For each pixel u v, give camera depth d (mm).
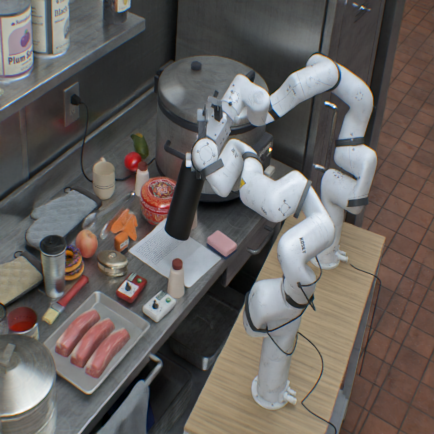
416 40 6658
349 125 2584
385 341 3866
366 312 3120
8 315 2320
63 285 2494
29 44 2199
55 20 2273
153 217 2804
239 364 2404
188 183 2414
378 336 3887
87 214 2796
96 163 2901
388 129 5448
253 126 2825
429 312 4060
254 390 2318
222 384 2336
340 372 2422
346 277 2766
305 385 2367
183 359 3298
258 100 2437
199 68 2920
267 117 2549
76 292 2507
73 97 2836
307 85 2473
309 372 2409
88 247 2615
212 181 2143
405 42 6599
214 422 2227
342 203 2633
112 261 2578
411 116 5627
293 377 2387
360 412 3508
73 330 2343
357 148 2587
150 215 2803
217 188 2145
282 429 2233
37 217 2749
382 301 4087
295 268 1885
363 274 2788
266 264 2774
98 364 2261
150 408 2928
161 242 2760
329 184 2646
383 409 3534
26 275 2501
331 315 2611
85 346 2303
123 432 2230
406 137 5392
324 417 2281
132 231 2760
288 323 2091
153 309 2468
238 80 2475
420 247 4470
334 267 2794
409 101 5798
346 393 3358
